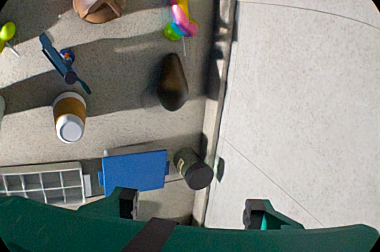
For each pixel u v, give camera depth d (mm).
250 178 510
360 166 284
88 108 487
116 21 439
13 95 404
